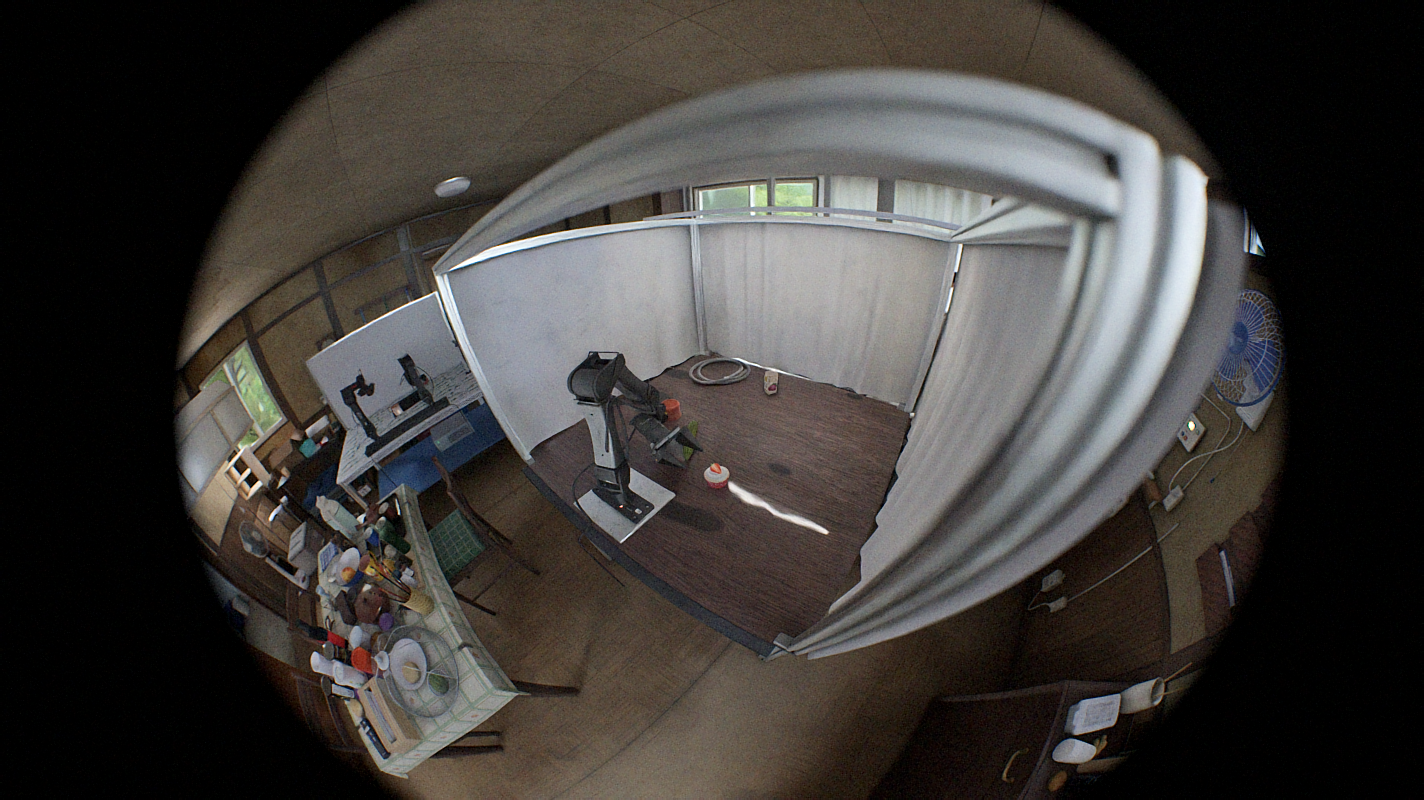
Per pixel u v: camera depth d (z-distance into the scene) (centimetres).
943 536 10.3
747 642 47.0
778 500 78.6
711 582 59.0
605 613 118.6
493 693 35.4
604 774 41.9
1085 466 5.2
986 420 24.5
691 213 84.2
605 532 69.7
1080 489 6.6
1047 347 6.3
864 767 44.2
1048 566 93.7
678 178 8.7
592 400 63.6
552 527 161.8
